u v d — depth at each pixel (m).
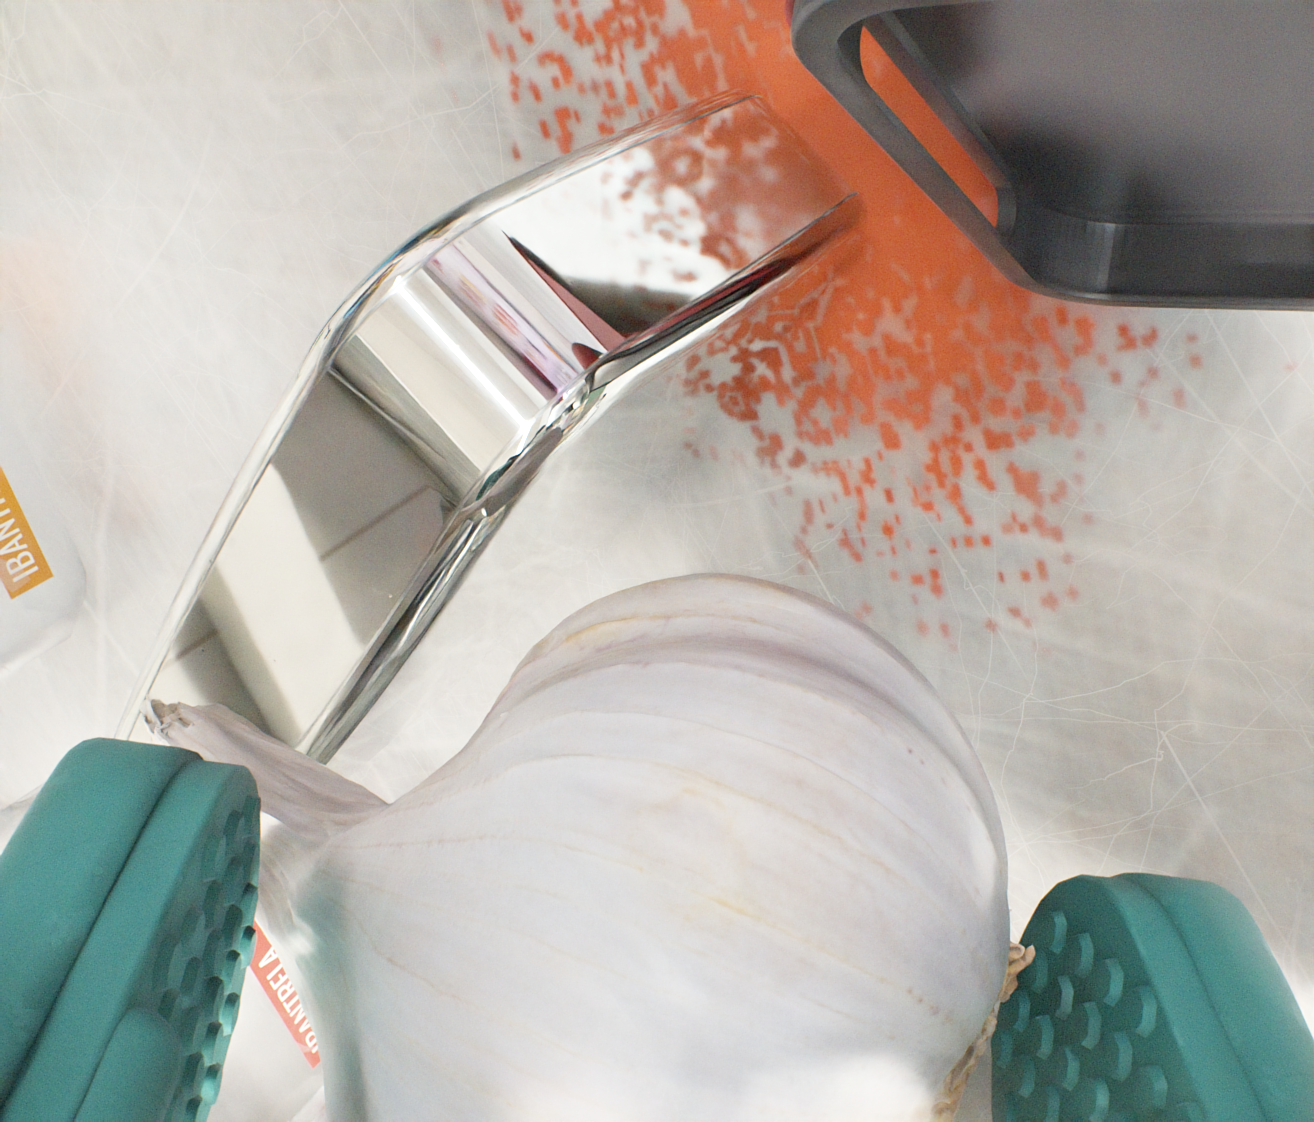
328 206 0.210
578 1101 0.071
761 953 0.070
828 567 0.195
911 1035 0.075
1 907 0.068
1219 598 0.167
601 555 0.217
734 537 0.201
